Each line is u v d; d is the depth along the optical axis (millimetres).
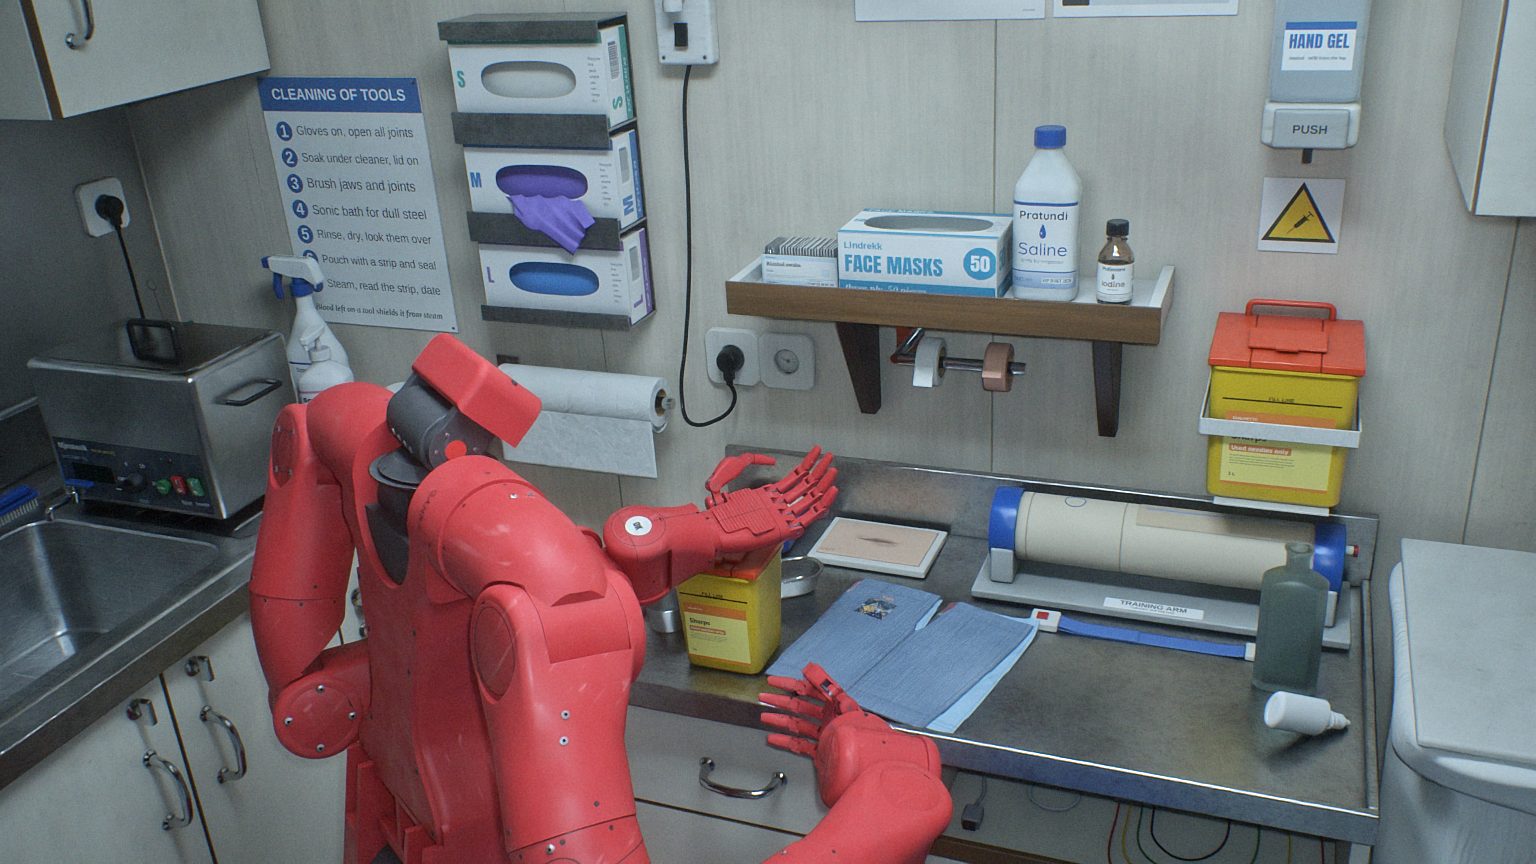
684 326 1954
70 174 2082
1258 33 1519
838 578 1808
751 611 1561
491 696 973
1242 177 1587
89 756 1499
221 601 1628
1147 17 1555
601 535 2170
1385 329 1597
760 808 1636
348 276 2143
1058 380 1775
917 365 1716
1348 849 1407
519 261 1921
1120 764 1396
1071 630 1648
